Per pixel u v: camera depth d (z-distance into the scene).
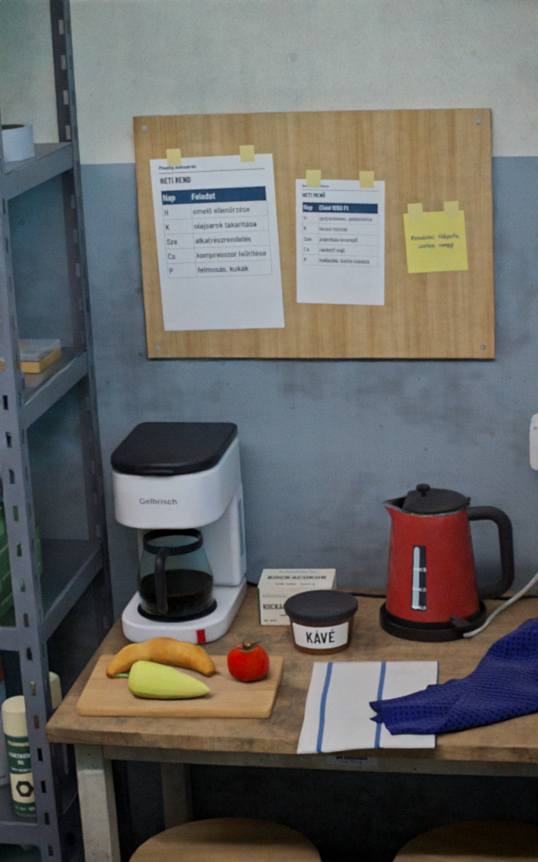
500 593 2.878
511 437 2.966
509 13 2.762
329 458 3.035
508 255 2.877
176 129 2.903
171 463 2.790
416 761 2.553
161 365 3.041
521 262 2.876
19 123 2.960
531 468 2.975
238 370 3.018
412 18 2.792
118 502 2.843
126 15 2.873
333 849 3.259
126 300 3.018
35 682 2.786
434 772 2.553
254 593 3.084
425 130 2.830
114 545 3.156
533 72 2.783
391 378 2.974
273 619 2.942
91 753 2.644
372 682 2.699
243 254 2.944
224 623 2.901
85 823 2.684
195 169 2.916
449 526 2.816
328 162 2.874
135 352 3.042
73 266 3.013
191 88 2.890
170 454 2.833
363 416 3.002
